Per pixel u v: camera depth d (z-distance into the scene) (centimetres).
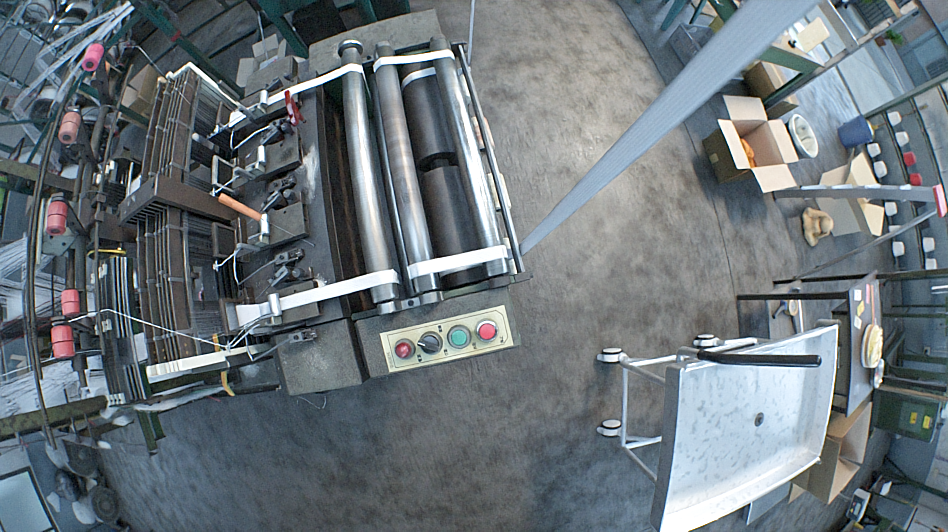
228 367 43.8
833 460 76.6
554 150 153.4
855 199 111.7
